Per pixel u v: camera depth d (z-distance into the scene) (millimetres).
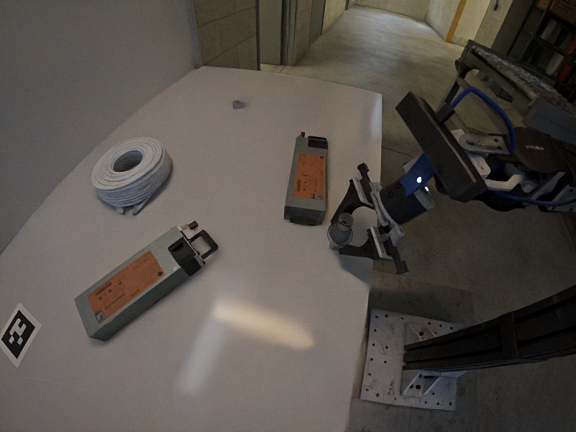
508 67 1140
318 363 286
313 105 658
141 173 397
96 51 433
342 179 482
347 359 289
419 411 420
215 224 408
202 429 232
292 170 434
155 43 598
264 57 2560
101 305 275
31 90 326
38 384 228
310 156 459
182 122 593
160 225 402
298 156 457
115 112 562
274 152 524
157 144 453
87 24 379
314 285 351
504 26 2396
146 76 620
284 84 738
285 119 606
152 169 410
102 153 520
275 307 330
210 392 259
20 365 237
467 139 201
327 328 314
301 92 706
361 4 7559
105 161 422
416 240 1239
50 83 360
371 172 499
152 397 248
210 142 541
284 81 753
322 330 312
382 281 610
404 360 476
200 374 272
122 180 391
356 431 403
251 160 506
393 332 521
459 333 329
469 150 200
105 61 469
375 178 489
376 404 435
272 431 236
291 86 730
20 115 322
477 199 255
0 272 318
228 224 409
